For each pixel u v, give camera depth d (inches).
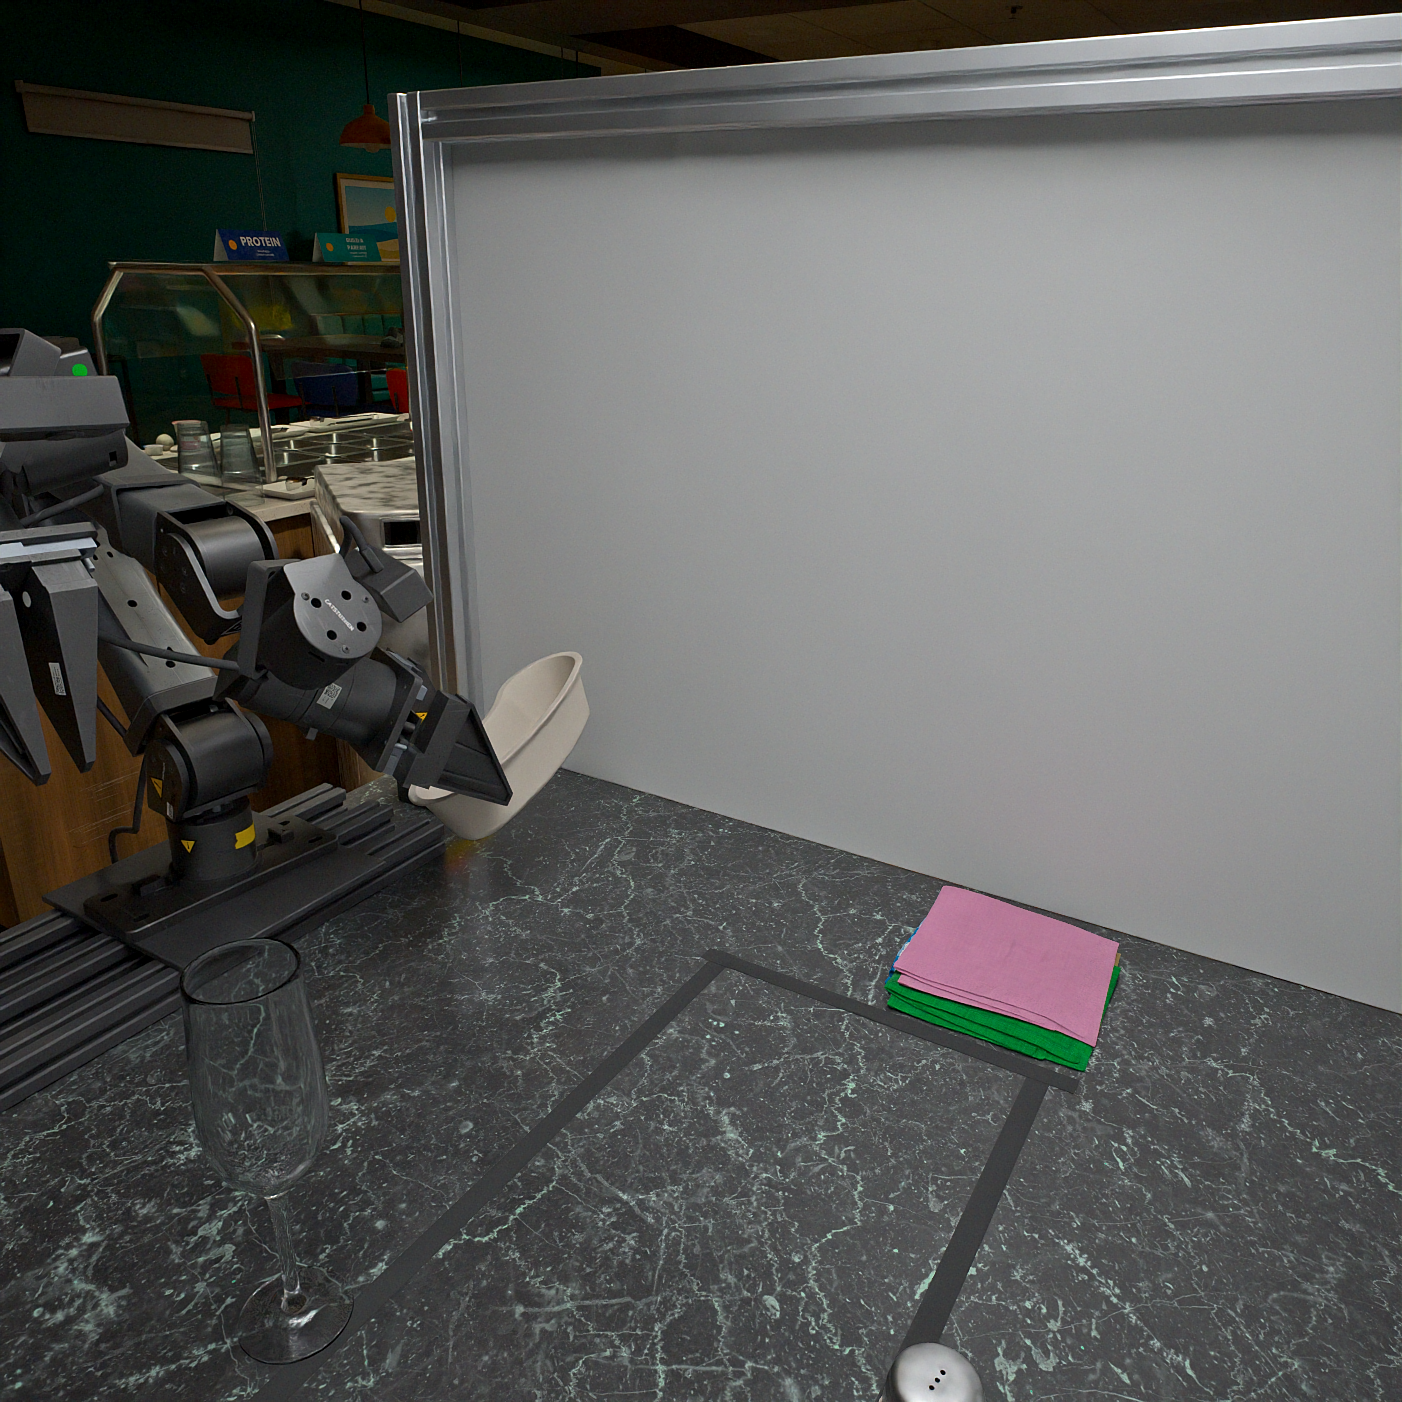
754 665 41.34
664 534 41.68
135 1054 30.63
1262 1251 25.06
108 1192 26.14
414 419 44.38
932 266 33.63
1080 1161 27.49
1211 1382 22.10
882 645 38.34
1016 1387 21.94
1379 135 27.15
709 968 34.72
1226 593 32.09
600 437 41.87
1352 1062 31.07
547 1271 24.28
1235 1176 27.11
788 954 35.50
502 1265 24.41
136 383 285.07
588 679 45.82
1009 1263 24.65
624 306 39.62
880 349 35.24
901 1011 32.88
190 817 34.98
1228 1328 23.23
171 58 275.97
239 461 121.41
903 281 34.22
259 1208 25.76
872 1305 23.61
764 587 40.10
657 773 45.41
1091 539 33.61
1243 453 30.78
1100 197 30.71
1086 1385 22.00
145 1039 31.22
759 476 38.85
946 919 36.00
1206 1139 28.24
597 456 42.20
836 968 34.83
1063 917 37.74
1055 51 28.83
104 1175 26.61
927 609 37.07
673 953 35.45
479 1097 29.27
